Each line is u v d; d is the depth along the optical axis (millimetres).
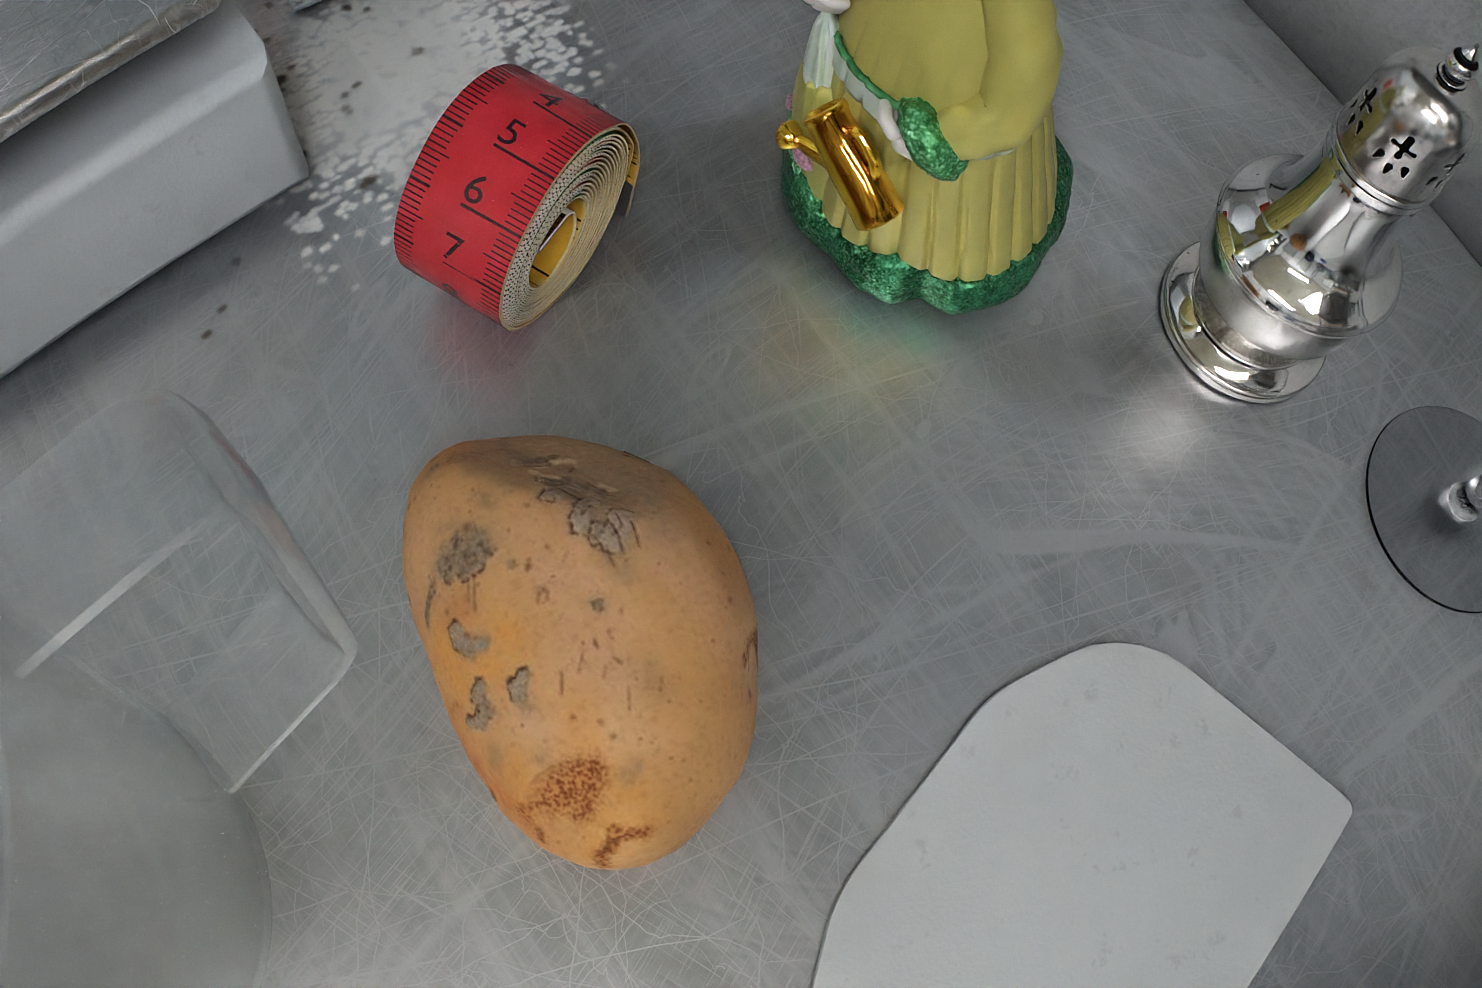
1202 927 272
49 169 255
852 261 314
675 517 243
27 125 259
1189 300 327
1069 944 269
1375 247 269
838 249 317
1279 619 305
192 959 254
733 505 304
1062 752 285
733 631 242
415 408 306
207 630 281
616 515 238
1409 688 301
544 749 229
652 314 320
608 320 319
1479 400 335
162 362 304
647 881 270
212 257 316
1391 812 289
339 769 273
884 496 308
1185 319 326
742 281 326
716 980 264
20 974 247
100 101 262
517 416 307
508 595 232
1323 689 299
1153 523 311
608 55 350
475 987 259
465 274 283
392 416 304
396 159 331
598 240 320
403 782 273
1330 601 308
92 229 271
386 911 263
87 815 263
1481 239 363
